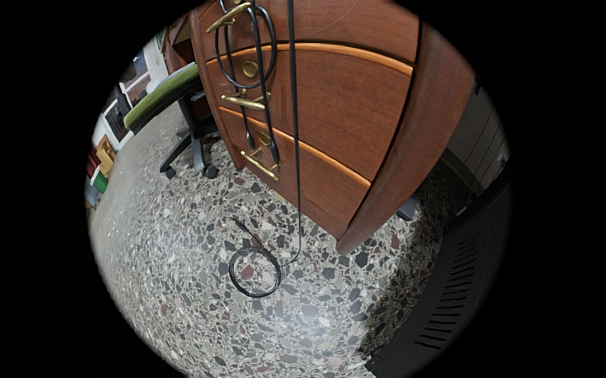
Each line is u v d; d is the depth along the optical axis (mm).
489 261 64
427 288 219
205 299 306
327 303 313
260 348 235
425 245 361
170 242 394
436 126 63
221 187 509
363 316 280
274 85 162
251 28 85
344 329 265
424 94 56
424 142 79
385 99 92
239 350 222
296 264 373
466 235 178
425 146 80
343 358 206
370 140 134
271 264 374
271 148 240
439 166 540
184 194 502
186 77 233
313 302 317
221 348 215
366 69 82
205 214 454
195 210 463
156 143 791
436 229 383
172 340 175
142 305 215
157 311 230
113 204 497
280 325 282
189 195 498
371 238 398
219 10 61
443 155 573
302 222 434
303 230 422
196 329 238
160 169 475
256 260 380
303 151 225
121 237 369
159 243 387
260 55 113
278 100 179
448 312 94
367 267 355
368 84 92
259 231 424
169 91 221
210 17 76
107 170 842
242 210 459
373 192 166
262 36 101
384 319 263
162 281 309
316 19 60
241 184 511
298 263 375
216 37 102
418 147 85
